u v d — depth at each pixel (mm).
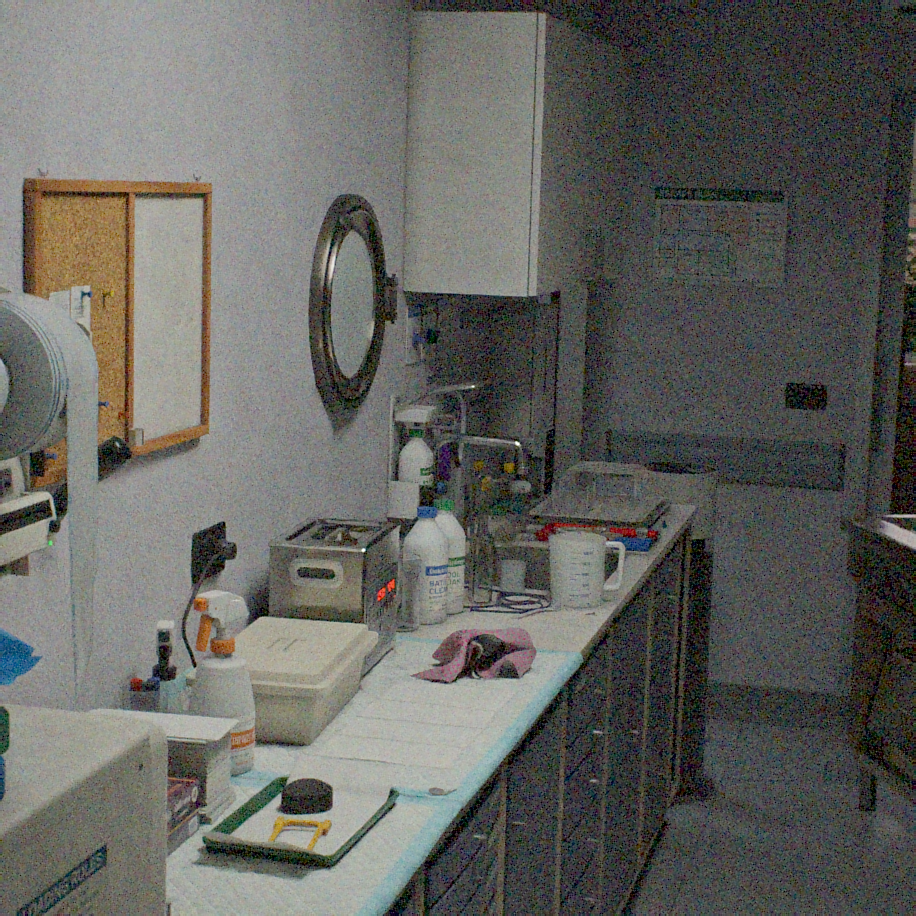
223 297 3087
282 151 3317
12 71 2344
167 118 2818
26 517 2234
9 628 2432
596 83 4574
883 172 6050
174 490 2938
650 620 4502
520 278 4048
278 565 3225
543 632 3639
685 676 5430
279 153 3302
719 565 6351
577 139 4384
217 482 3115
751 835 5190
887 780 5207
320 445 3632
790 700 6348
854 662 5401
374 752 2825
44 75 2427
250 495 3272
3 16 2312
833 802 5495
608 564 4436
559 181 4211
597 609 3854
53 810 1374
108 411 2658
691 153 6195
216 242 3042
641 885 4790
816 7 6035
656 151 6222
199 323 2971
